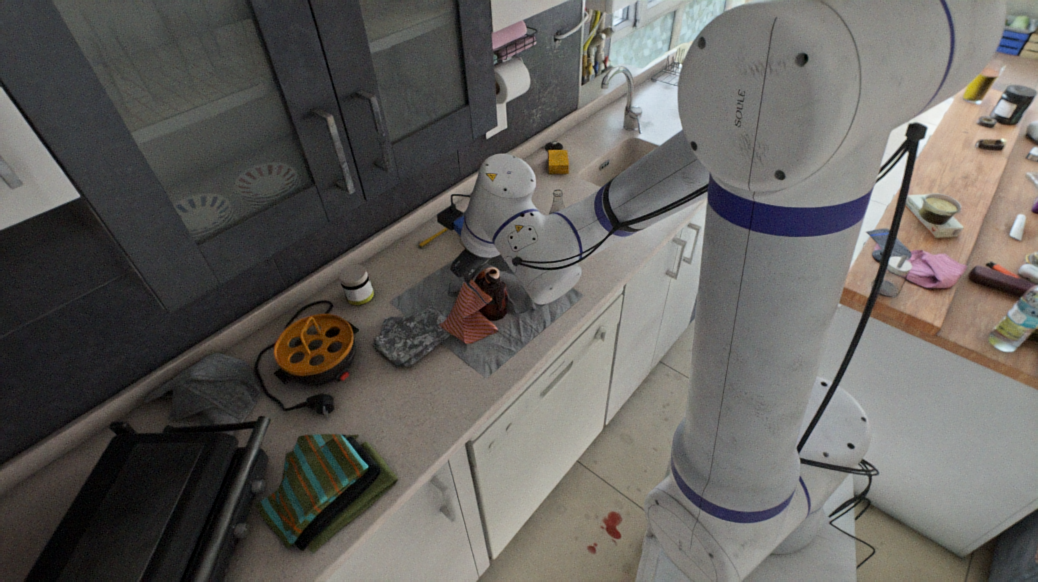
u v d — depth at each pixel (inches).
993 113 81.53
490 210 36.32
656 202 30.41
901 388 60.63
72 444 42.63
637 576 62.68
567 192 66.69
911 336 56.47
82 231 37.40
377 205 57.15
